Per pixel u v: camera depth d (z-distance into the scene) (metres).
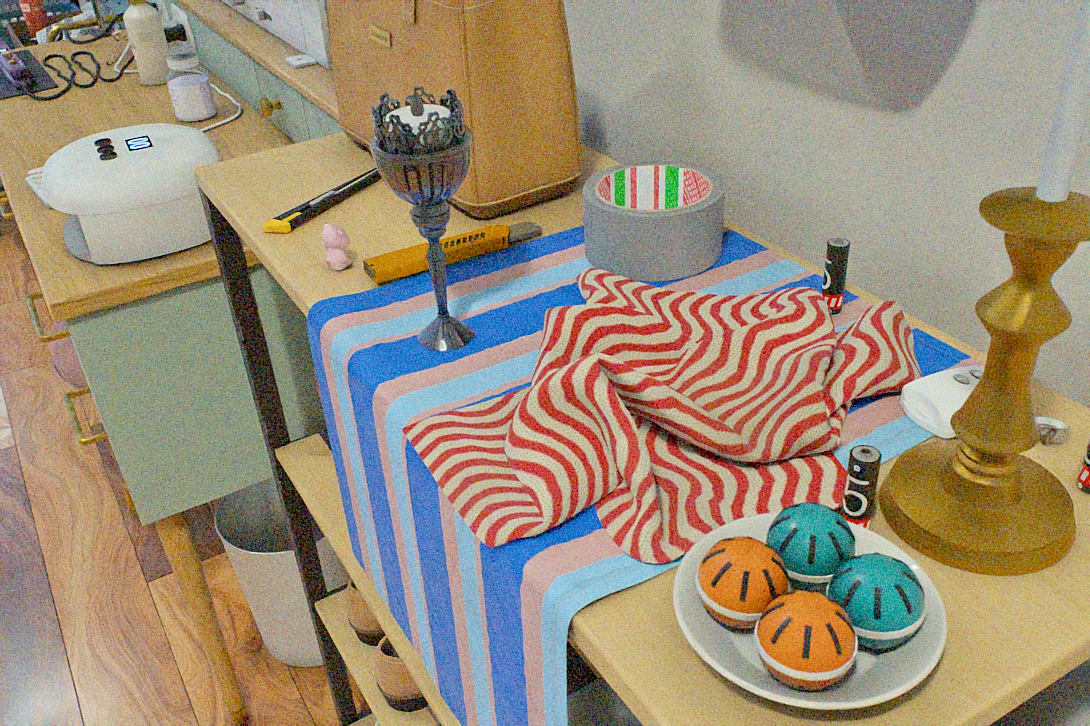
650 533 0.472
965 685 0.403
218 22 1.538
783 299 0.631
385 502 0.666
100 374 1.103
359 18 0.844
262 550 1.627
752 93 0.752
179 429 1.183
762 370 0.576
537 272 0.720
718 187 0.703
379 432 0.618
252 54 1.397
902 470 0.495
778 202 0.766
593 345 0.592
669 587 0.458
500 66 0.749
